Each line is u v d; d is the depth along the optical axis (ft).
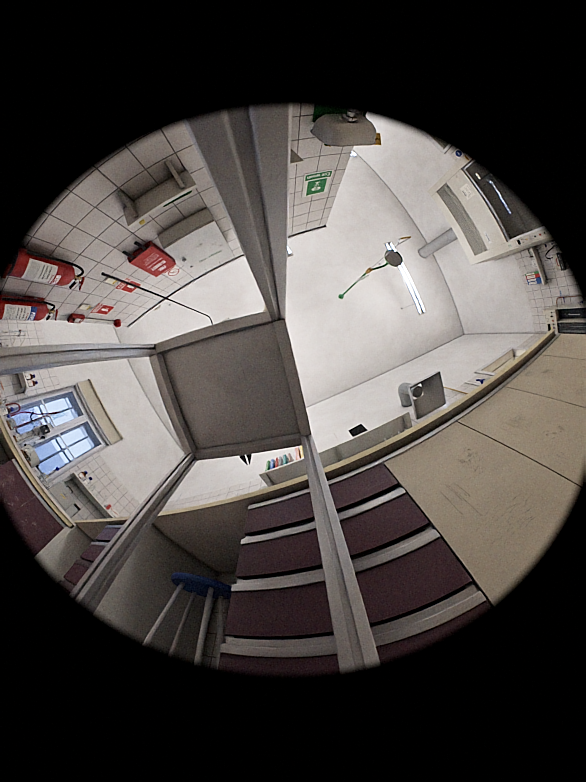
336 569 0.579
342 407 9.588
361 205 8.553
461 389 5.586
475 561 0.541
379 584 0.748
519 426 1.138
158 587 1.615
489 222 3.389
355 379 11.608
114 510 5.287
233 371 1.928
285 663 0.352
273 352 1.888
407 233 9.029
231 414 2.043
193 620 1.514
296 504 1.894
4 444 2.163
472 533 0.720
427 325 10.734
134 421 9.676
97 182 0.779
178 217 2.312
